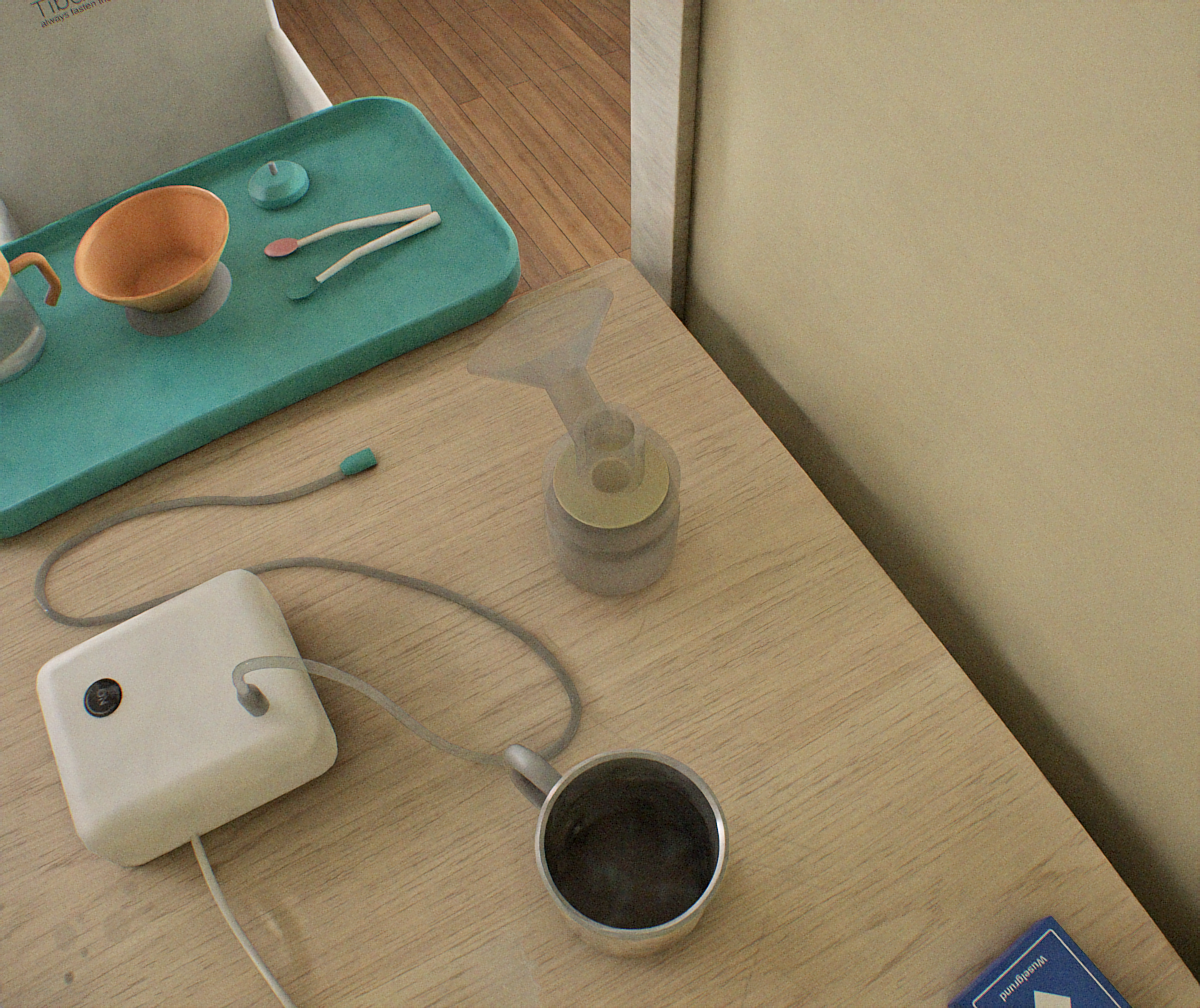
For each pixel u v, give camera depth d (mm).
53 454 627
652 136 652
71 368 667
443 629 565
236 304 694
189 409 644
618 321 685
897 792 509
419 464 625
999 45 369
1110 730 506
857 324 563
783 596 572
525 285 1717
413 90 2038
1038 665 545
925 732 526
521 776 467
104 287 654
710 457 624
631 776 451
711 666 550
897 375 549
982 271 445
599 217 1806
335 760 524
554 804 419
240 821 506
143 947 470
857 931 472
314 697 506
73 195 928
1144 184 339
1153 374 377
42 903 480
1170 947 459
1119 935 464
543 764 437
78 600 577
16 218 910
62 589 582
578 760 523
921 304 499
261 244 726
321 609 573
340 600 575
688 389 653
